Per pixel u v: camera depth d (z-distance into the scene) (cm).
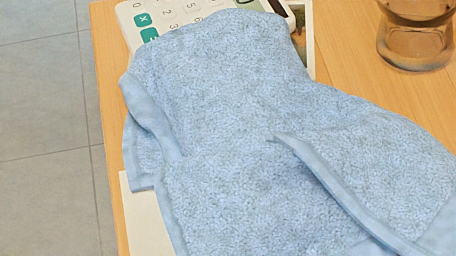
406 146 66.7
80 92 188.3
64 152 177.5
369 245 64.4
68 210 167.8
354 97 71.5
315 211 63.5
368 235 64.6
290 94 69.4
